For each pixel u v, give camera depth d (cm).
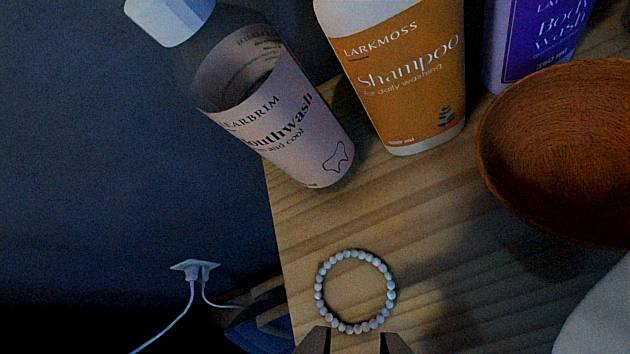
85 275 65.6
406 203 24.7
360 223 25.7
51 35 25.1
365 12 13.6
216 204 55.3
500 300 19.2
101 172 40.3
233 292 107.2
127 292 81.5
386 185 26.1
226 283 99.6
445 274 21.2
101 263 62.8
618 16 23.6
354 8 13.4
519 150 21.3
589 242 14.5
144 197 47.6
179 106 34.7
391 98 18.9
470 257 21.0
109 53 27.6
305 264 26.3
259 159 47.3
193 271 75.0
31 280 60.8
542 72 19.1
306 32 31.2
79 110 31.7
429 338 20.0
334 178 25.4
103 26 25.6
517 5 17.1
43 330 89.4
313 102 19.5
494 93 25.0
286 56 16.7
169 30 13.2
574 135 20.5
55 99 29.9
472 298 19.9
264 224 68.4
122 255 62.3
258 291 69.3
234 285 104.2
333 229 26.5
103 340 120.1
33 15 23.6
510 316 18.7
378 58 15.9
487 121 19.7
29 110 30.2
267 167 33.3
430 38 15.4
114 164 39.7
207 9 13.5
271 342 83.0
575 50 24.0
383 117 20.9
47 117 31.3
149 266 70.8
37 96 29.2
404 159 26.4
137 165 41.0
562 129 20.7
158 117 35.2
